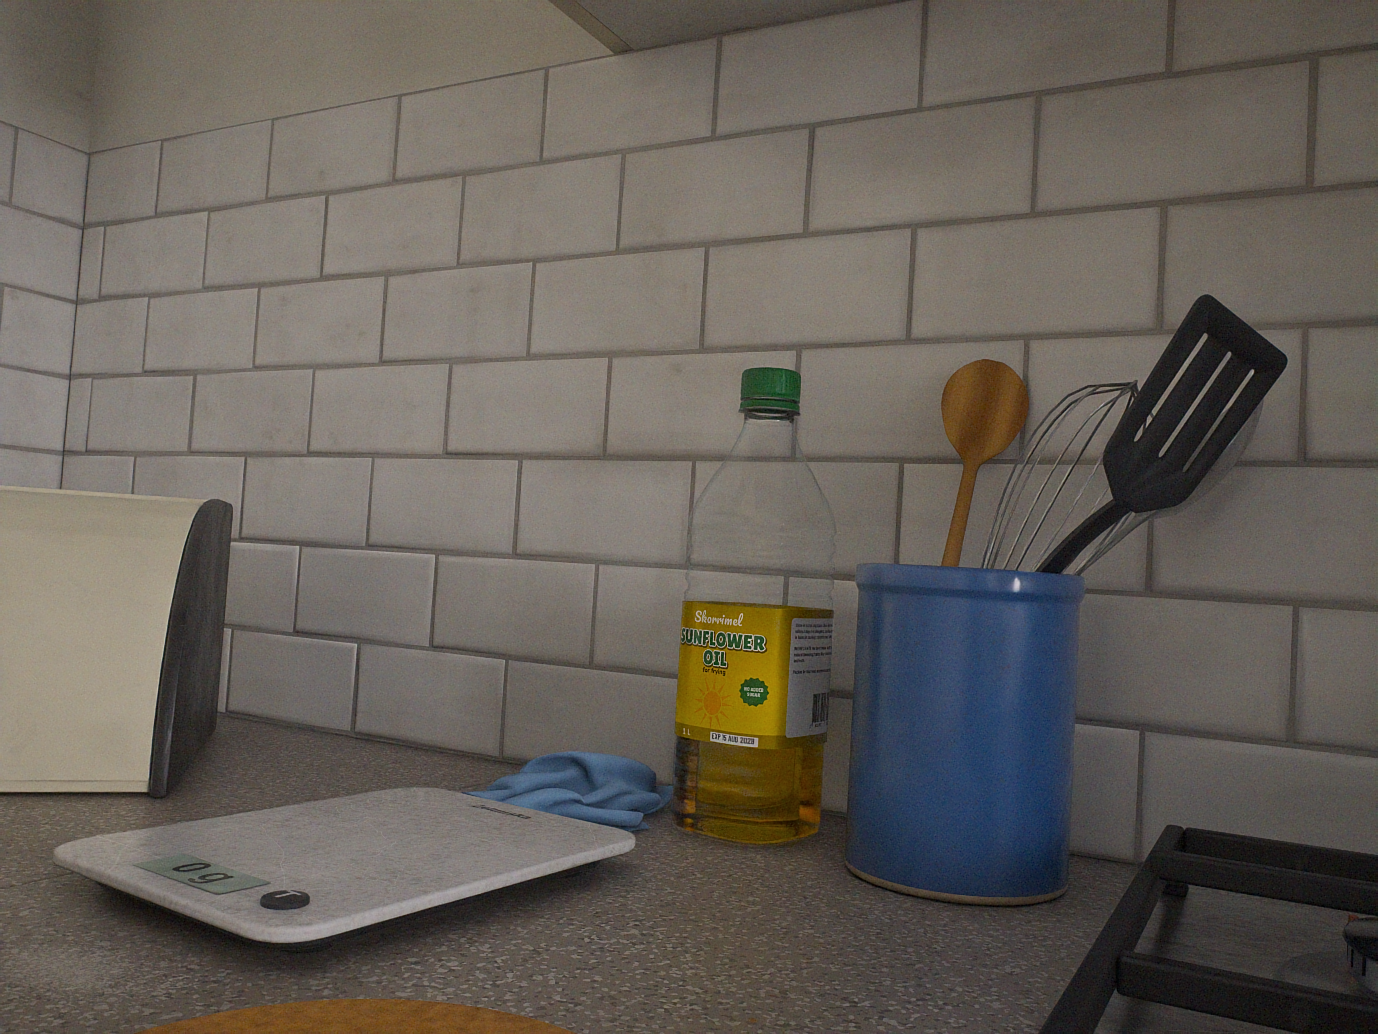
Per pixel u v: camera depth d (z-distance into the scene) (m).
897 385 0.738
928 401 0.728
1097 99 0.692
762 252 0.791
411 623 0.915
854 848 0.591
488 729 0.872
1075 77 0.699
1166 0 0.678
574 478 0.851
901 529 0.732
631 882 0.555
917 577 0.566
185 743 0.738
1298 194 0.638
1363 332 0.617
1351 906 0.443
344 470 0.961
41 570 0.703
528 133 0.894
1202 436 0.546
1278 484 0.631
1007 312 0.708
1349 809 0.605
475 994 0.401
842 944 0.481
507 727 0.864
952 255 0.727
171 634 0.697
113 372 1.115
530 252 0.885
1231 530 0.641
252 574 1.004
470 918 0.485
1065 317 0.691
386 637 0.927
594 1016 0.388
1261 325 0.642
